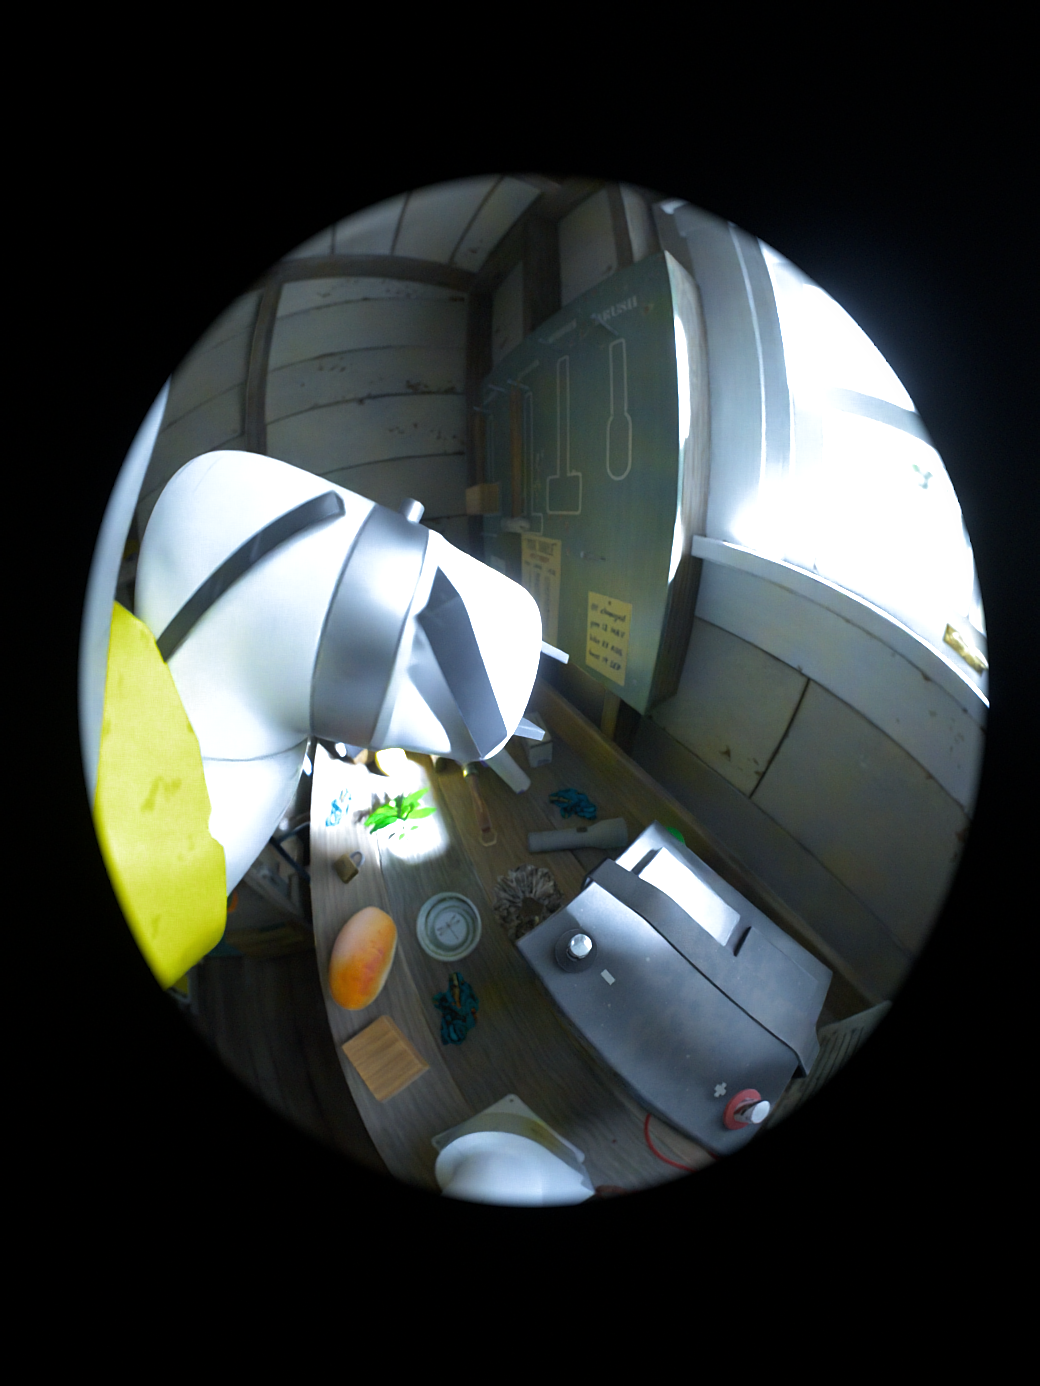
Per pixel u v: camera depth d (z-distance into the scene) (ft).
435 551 0.237
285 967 1.841
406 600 0.207
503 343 1.652
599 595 1.373
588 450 1.103
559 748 2.004
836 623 0.591
